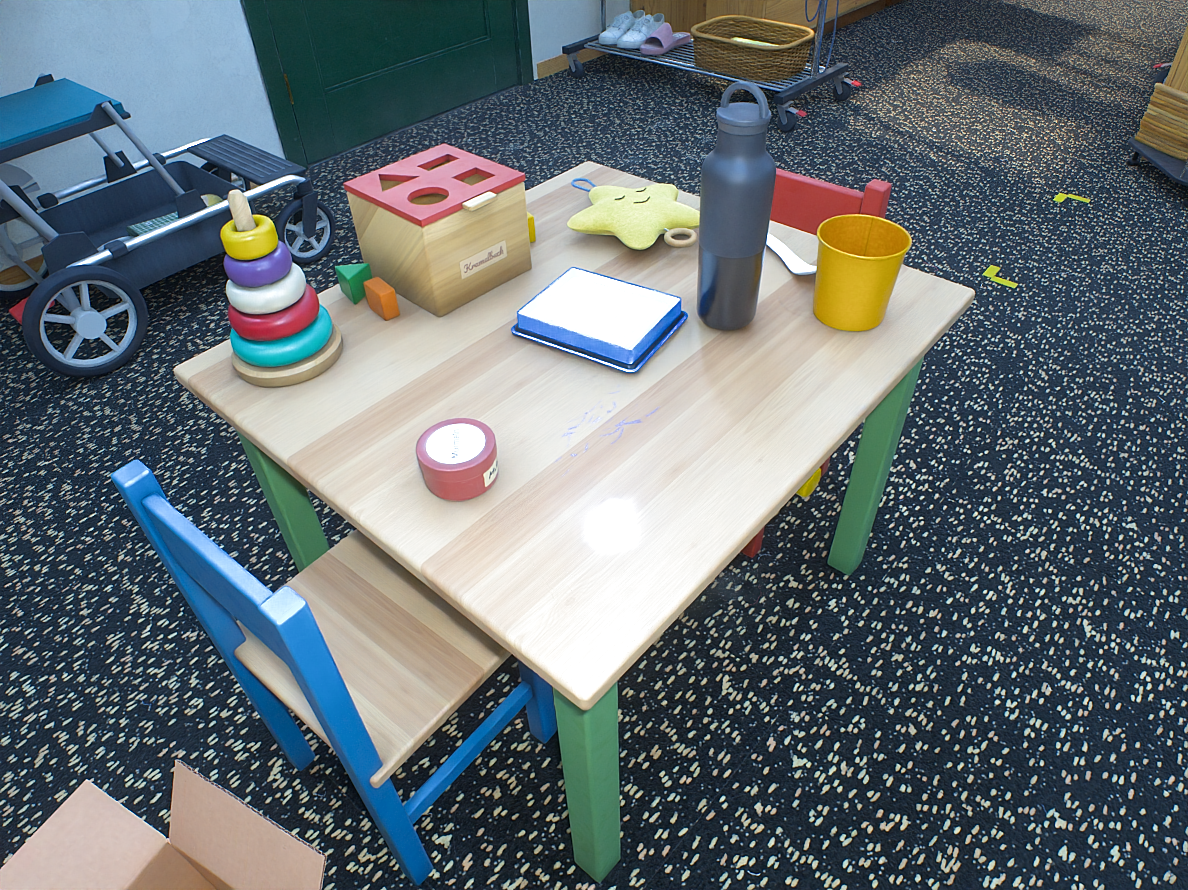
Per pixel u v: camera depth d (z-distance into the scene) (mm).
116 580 1283
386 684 811
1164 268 1895
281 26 2251
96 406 1633
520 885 920
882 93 2850
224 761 1046
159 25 2007
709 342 860
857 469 1108
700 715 1075
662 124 2675
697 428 756
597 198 1056
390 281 952
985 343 1684
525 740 1057
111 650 1182
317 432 772
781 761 1022
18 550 1339
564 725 694
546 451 740
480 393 808
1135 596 1187
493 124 2732
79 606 1245
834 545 1222
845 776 1003
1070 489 1358
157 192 2061
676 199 1063
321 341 834
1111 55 3163
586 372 827
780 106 2541
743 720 1067
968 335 1708
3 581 1288
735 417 766
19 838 970
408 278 916
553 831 966
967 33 3411
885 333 861
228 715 1096
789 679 1110
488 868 936
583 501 691
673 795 994
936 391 1570
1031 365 1622
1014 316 1757
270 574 1283
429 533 669
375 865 942
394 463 735
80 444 1544
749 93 2881
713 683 1110
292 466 740
